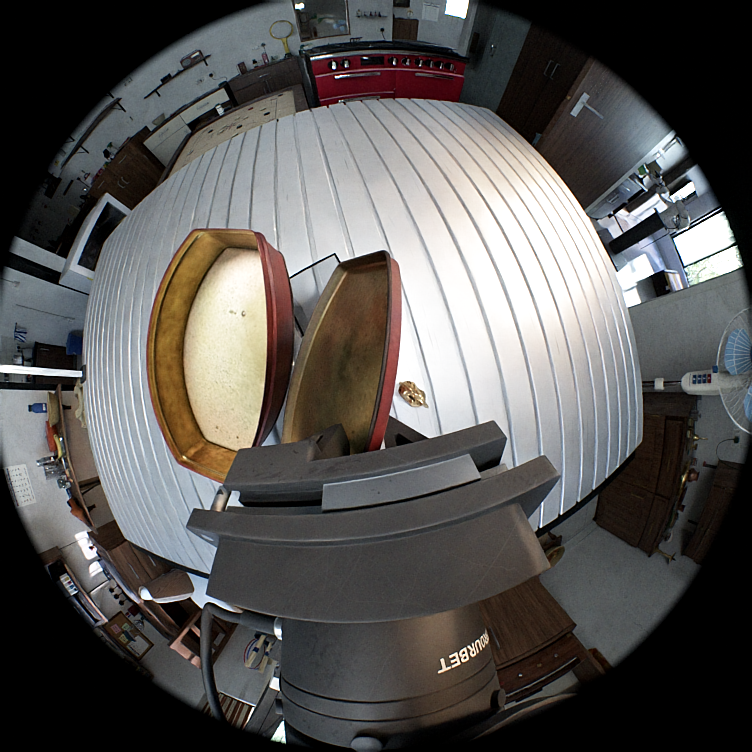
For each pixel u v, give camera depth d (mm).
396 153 322
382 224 309
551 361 296
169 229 324
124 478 287
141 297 313
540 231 312
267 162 328
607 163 343
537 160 329
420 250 305
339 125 334
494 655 266
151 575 447
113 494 283
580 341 293
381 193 313
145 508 283
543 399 288
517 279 301
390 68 381
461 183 315
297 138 346
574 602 405
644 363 751
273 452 62
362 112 339
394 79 456
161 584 314
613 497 757
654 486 415
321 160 323
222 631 499
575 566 672
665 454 386
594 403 288
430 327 297
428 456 51
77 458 456
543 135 394
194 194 329
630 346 290
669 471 326
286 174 322
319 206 313
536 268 302
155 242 323
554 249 304
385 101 346
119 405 299
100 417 298
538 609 410
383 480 50
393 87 516
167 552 274
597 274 301
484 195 312
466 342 296
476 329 297
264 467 57
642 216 945
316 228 310
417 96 583
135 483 287
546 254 304
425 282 302
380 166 319
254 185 322
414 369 294
